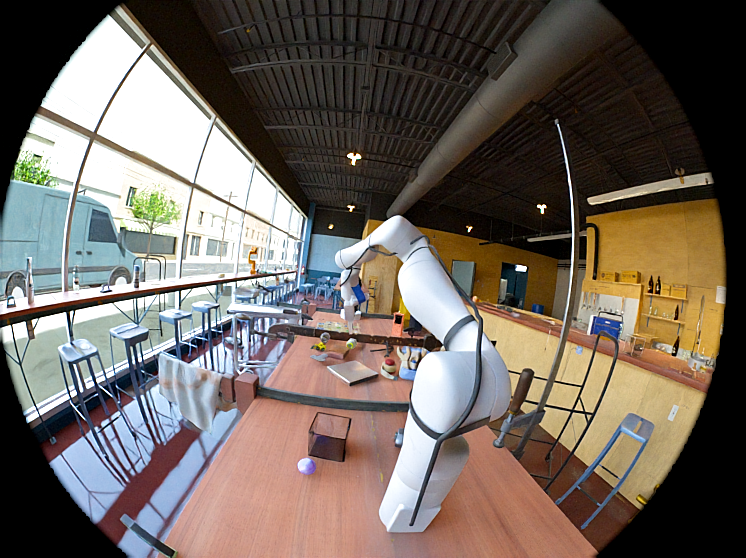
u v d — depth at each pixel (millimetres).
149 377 1552
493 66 1101
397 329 1407
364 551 150
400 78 2312
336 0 1013
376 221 7463
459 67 1775
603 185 2784
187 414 518
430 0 880
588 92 1081
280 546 136
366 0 1012
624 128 1083
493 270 7806
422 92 2500
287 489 265
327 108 3176
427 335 1207
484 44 1295
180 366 531
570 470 778
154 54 679
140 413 1022
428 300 329
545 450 1169
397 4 1024
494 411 180
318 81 2499
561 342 392
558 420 1350
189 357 2296
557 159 2963
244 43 1495
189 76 1302
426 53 1708
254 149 3644
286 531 170
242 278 3537
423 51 1711
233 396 550
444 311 309
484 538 140
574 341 1408
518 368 2249
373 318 1839
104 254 2825
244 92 2545
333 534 181
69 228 576
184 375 532
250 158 3835
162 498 440
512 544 101
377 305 7446
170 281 1955
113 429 654
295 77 2377
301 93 2786
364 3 1058
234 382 528
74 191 544
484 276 7793
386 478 326
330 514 225
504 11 691
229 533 127
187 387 526
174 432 1059
